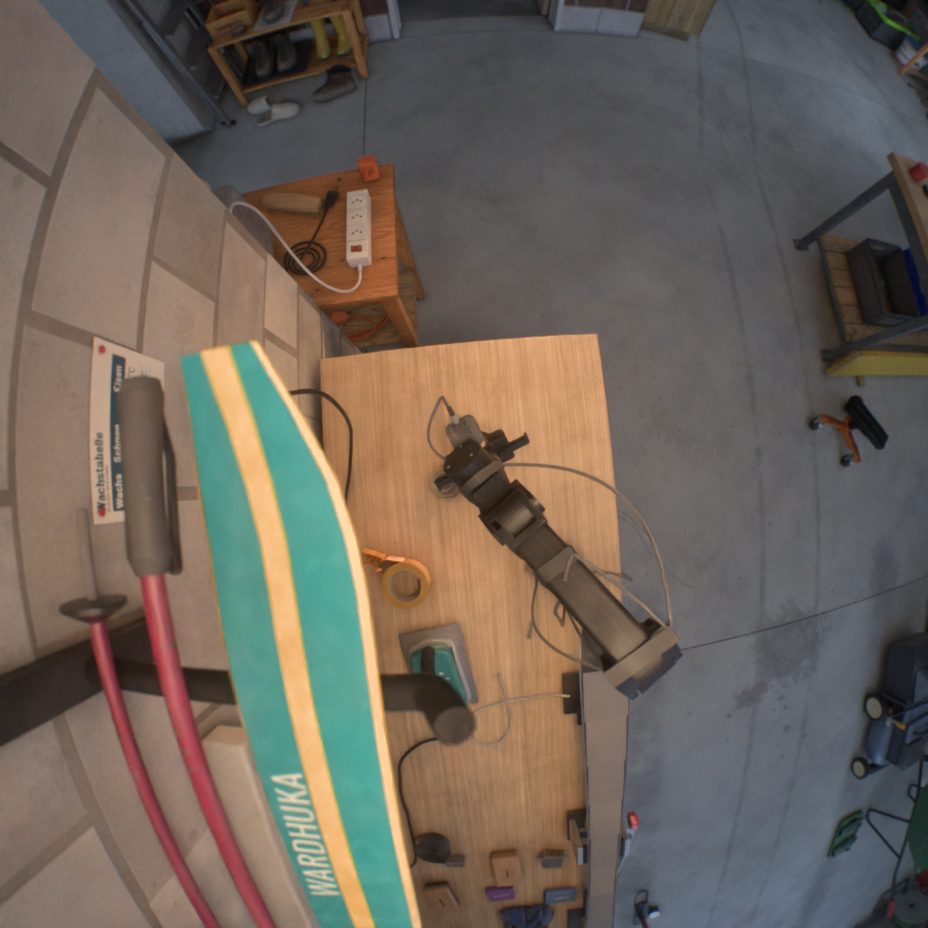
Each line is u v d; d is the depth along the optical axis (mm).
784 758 1654
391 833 214
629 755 1663
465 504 848
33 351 222
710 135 1775
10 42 117
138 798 249
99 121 243
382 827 214
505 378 857
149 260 359
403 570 844
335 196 917
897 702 1470
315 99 1746
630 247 1746
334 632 221
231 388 186
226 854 206
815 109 1794
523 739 830
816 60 1818
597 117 1775
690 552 1698
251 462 206
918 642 1454
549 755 828
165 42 1116
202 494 212
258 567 221
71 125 213
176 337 414
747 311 1737
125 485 211
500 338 1730
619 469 1710
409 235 1748
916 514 1700
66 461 258
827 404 1721
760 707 1668
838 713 1661
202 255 458
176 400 415
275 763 217
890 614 1680
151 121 1502
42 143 188
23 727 157
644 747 1664
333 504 216
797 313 1737
